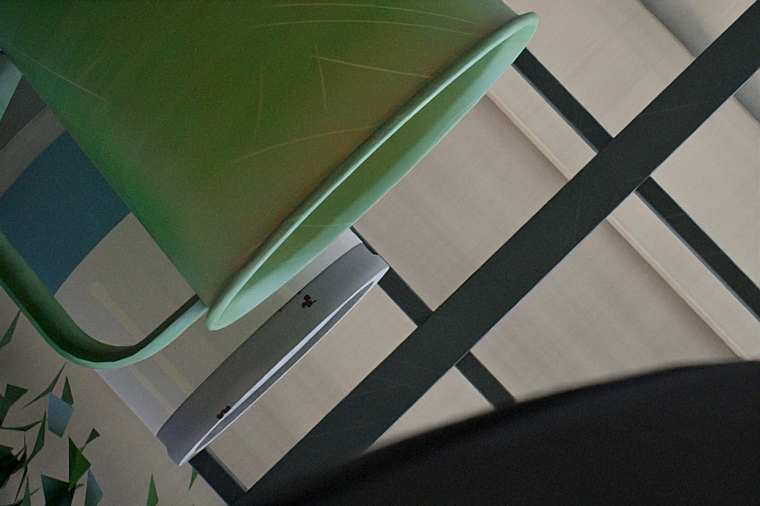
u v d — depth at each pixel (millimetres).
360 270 613
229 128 372
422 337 741
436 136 472
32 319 420
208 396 587
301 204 365
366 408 735
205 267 388
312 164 367
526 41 439
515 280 745
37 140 594
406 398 736
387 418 735
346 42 374
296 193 368
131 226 590
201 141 375
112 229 590
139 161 386
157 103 378
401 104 370
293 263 458
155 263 588
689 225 753
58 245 595
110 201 591
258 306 588
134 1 377
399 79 372
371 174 472
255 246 374
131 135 384
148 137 381
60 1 384
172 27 375
